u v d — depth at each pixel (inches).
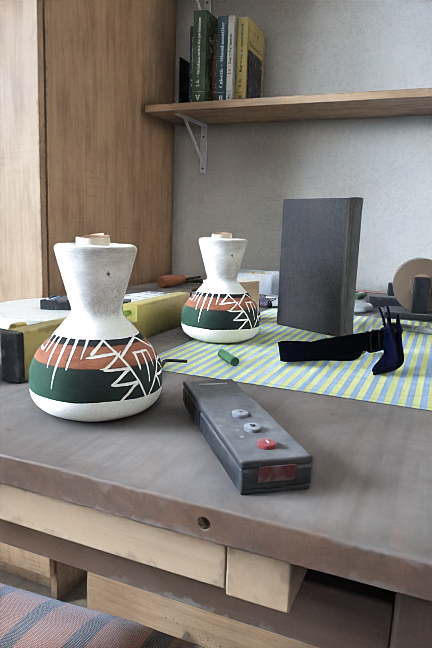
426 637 11.94
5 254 46.09
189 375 22.60
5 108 43.81
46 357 16.54
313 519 11.67
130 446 15.20
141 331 29.01
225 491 12.79
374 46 53.31
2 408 17.90
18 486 14.30
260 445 13.18
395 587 10.63
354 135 55.32
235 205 61.50
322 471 14.01
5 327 30.15
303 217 32.42
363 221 56.25
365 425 17.43
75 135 46.84
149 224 59.84
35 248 44.72
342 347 24.38
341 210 30.34
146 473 13.58
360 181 55.77
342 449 15.46
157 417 17.56
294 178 58.40
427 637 11.94
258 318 28.94
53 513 14.70
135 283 58.38
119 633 18.00
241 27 52.45
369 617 13.04
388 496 12.79
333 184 56.88
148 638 18.32
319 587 13.44
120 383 16.22
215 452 14.77
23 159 43.85
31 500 14.95
